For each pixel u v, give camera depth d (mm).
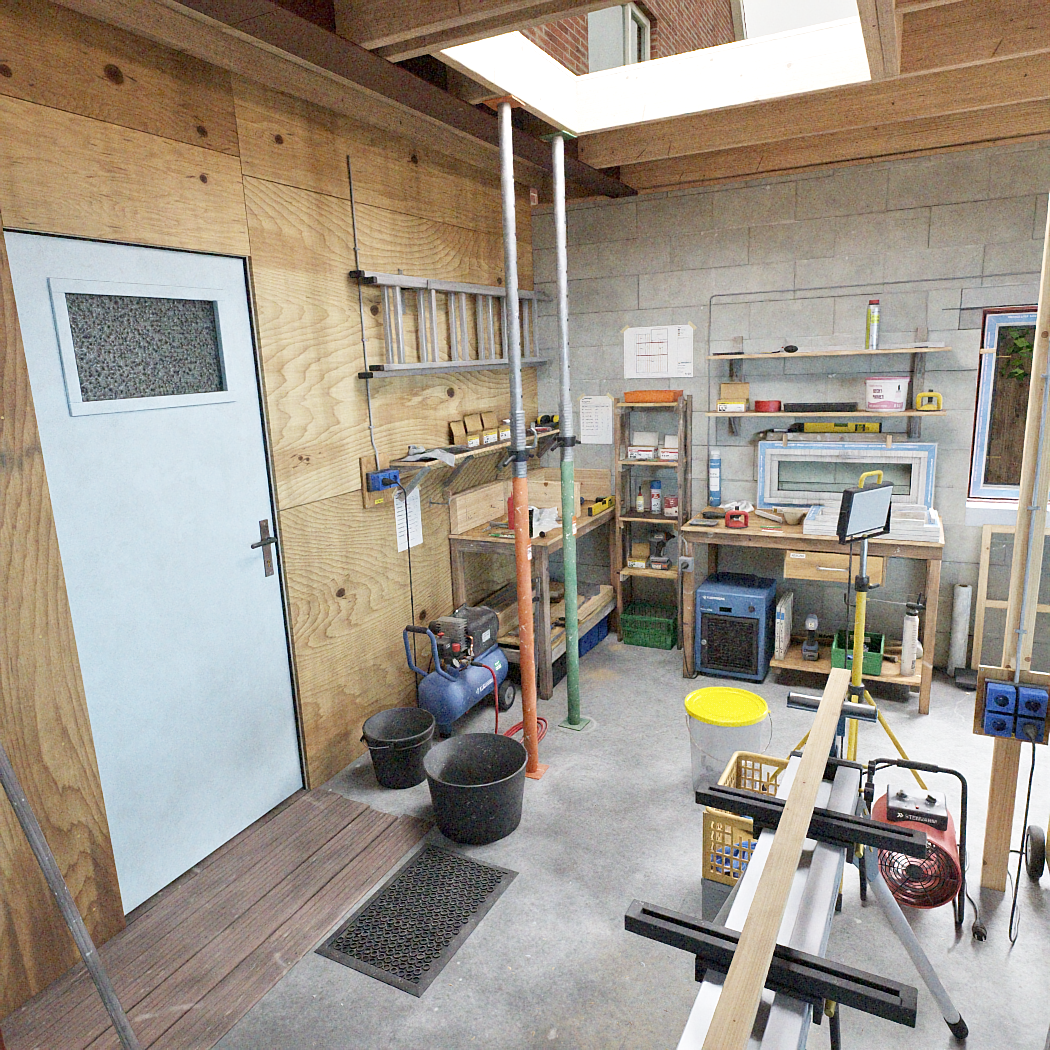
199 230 2589
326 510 3240
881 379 3858
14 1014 2177
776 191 4095
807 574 3844
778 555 4498
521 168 4487
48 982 2281
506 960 2320
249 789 2996
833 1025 1147
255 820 3035
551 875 2690
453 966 2306
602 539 4986
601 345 4711
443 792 2837
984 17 2545
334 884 2675
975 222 3733
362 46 2248
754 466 4452
